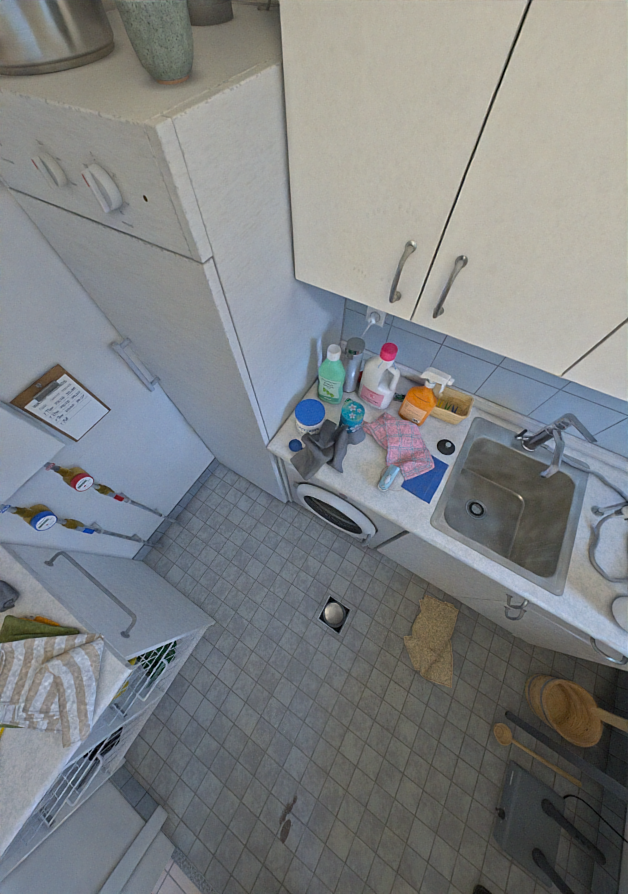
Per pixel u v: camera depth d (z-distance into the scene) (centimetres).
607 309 43.1
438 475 100.6
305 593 166.3
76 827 105.7
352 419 97.9
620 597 80.9
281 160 50.1
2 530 96.5
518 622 120.7
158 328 76.1
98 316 90.6
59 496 108.8
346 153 45.4
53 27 39.9
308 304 83.8
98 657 78.5
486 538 113.7
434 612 159.2
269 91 42.1
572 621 80.7
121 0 32.3
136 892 103.2
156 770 135.5
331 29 36.3
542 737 117.4
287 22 37.9
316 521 184.2
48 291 77.0
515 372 94.2
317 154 47.6
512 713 136.2
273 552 177.0
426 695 144.1
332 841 123.7
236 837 125.3
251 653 154.6
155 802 130.4
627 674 141.3
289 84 42.6
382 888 117.6
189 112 34.6
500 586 98.1
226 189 43.6
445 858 120.5
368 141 42.8
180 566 175.1
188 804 130.2
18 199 62.4
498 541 113.0
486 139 36.5
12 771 70.9
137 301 70.1
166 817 127.2
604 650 92.4
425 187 43.4
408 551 126.7
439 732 137.9
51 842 97.9
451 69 33.7
